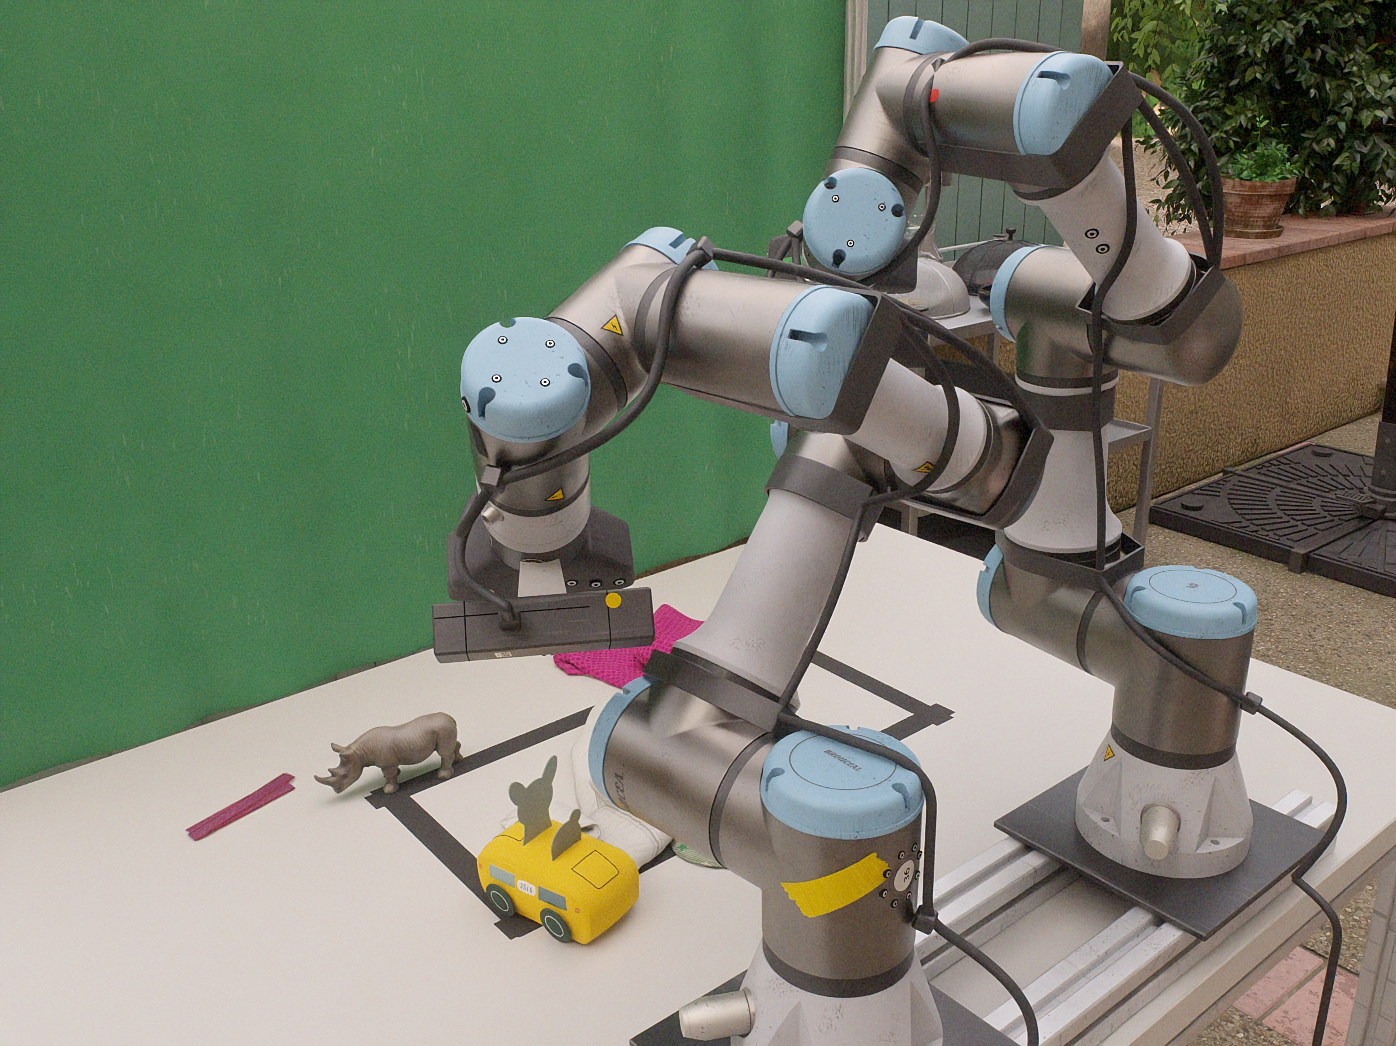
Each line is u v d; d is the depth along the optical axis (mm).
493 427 617
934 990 828
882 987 715
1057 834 986
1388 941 1270
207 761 1197
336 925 972
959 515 762
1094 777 976
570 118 1359
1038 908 976
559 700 1295
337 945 950
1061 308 896
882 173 789
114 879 1030
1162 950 870
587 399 632
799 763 705
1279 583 3562
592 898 932
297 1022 876
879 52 800
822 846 677
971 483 738
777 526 807
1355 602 3436
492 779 1159
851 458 804
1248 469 4299
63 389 1104
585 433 650
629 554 787
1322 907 891
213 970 927
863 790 679
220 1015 884
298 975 920
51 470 1118
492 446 632
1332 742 1193
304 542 1288
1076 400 928
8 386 1079
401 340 1298
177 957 941
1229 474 4243
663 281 646
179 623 1229
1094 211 760
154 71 1087
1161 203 4759
